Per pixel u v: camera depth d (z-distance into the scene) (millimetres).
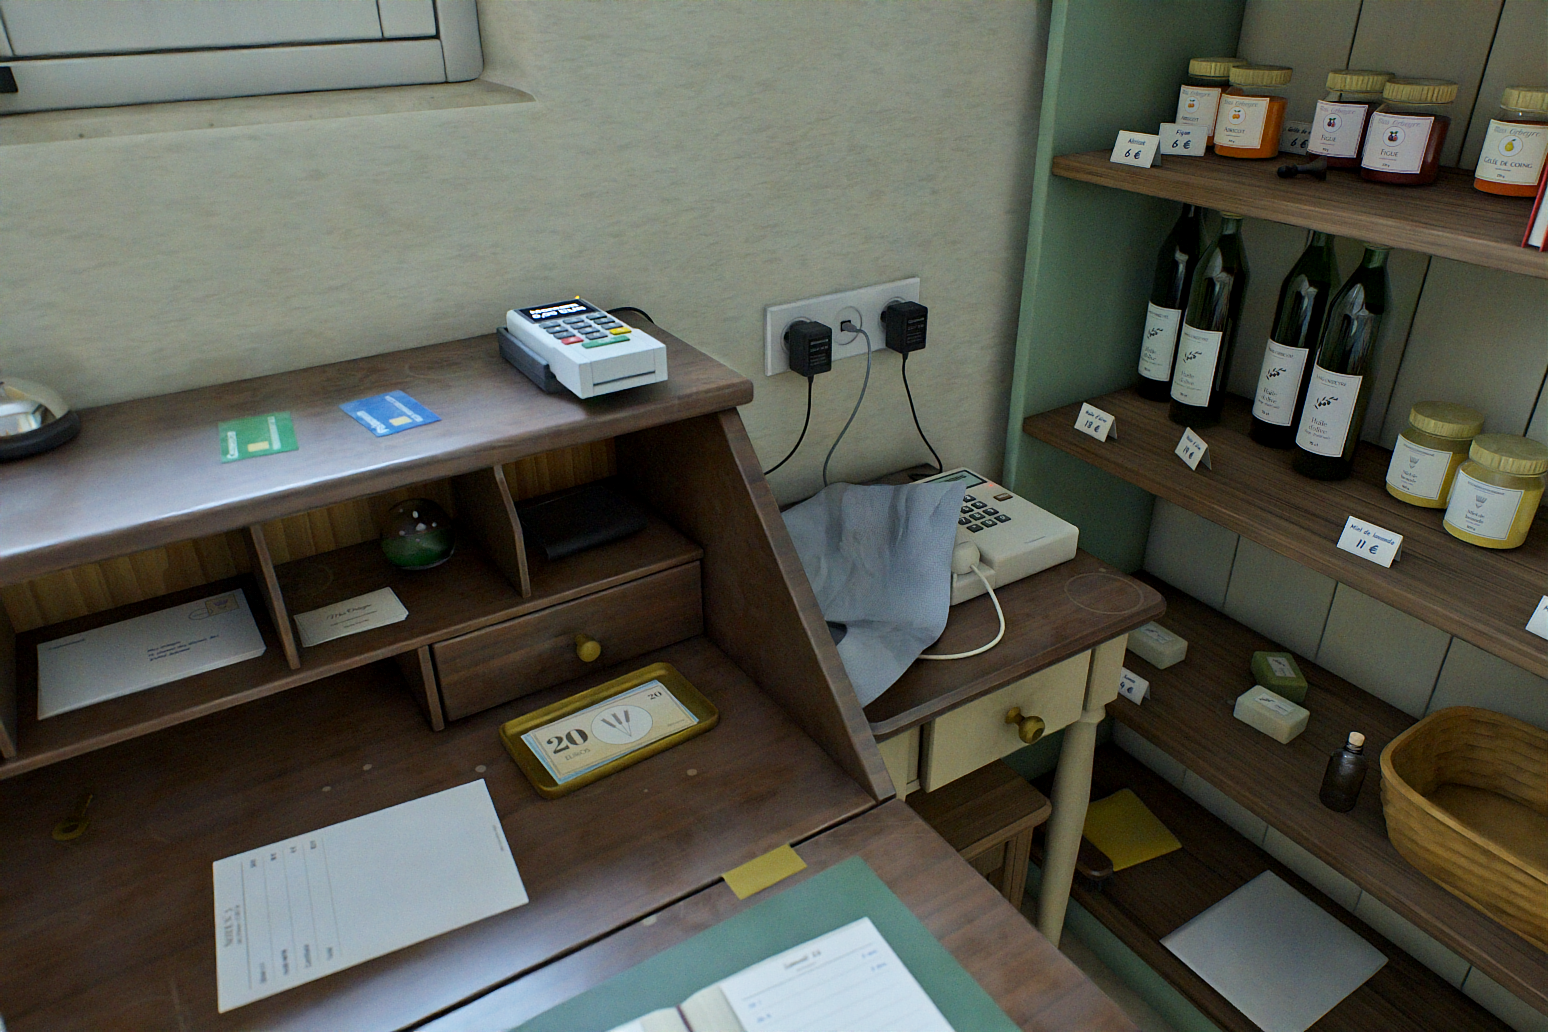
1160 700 1448
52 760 793
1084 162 1249
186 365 930
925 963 742
